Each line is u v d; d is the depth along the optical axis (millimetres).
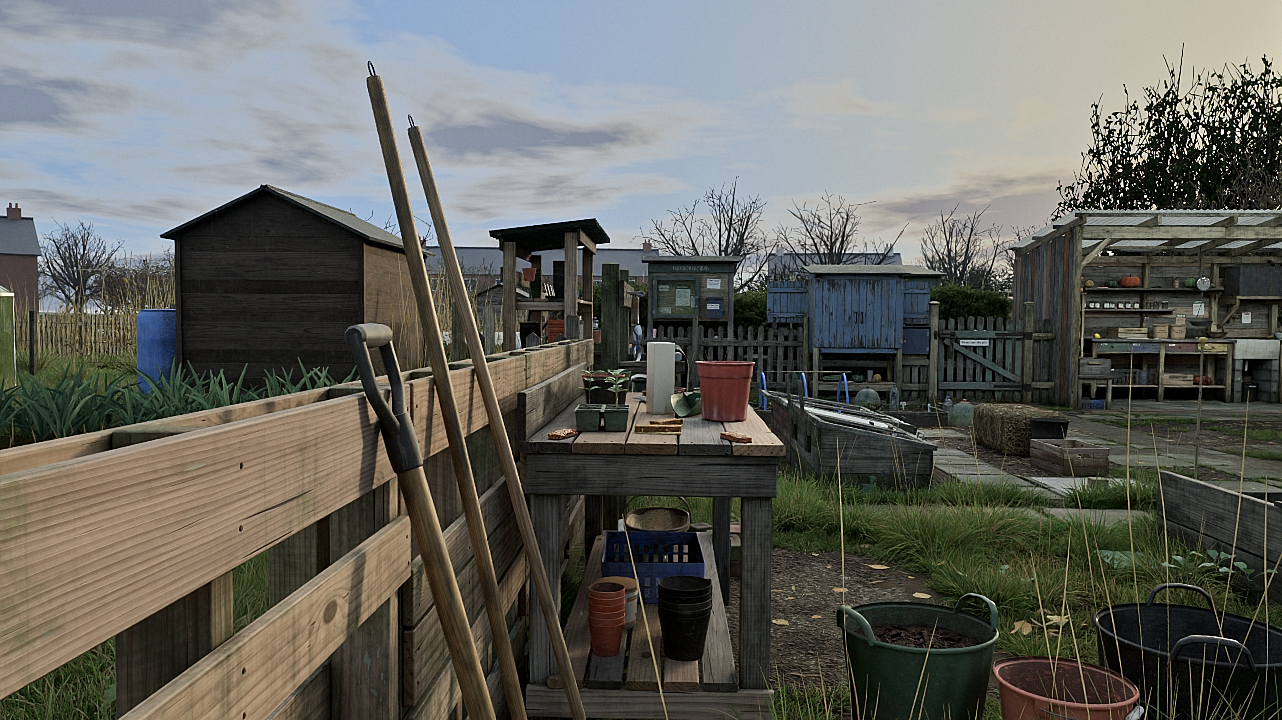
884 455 5762
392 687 1409
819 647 3108
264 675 916
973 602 3489
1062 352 11773
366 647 1395
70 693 2644
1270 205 17430
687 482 2104
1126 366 13483
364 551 1214
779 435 7784
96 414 7312
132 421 6937
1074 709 2035
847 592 3739
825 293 11806
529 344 4960
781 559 4240
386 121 1532
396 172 1534
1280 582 3652
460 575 1777
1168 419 10458
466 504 1558
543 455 2113
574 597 3406
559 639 1891
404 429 1248
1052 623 3201
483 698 1267
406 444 1246
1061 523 4680
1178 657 2124
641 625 2520
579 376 3329
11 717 2412
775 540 4533
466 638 1264
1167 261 13270
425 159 1853
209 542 803
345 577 1141
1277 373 12864
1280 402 12833
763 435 2254
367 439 1218
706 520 4800
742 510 2141
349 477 1151
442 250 1860
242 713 869
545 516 2142
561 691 2139
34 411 7172
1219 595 3492
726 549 3541
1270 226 11465
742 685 2147
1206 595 2474
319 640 1058
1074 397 11570
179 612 850
